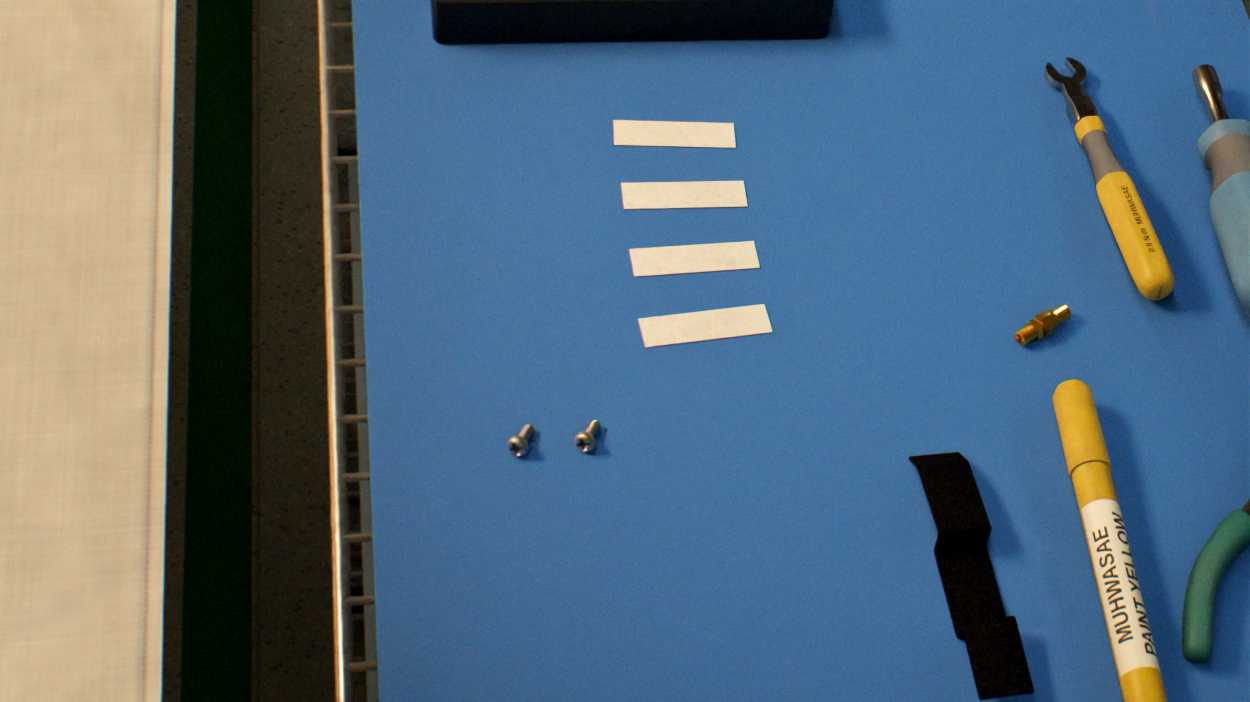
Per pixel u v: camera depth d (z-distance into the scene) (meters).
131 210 1.003
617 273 0.909
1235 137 0.991
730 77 0.995
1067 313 0.930
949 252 0.949
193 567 1.800
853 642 0.814
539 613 0.798
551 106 0.963
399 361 0.860
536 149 0.945
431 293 0.885
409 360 0.861
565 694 0.779
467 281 0.892
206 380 1.921
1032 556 0.853
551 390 0.864
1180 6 1.083
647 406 0.867
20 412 0.923
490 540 0.815
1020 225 0.967
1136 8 1.076
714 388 0.879
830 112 0.992
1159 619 0.844
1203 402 0.919
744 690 0.793
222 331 1.958
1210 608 0.838
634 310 0.897
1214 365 0.934
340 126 1.398
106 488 0.907
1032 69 1.034
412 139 0.937
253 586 1.799
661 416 0.865
